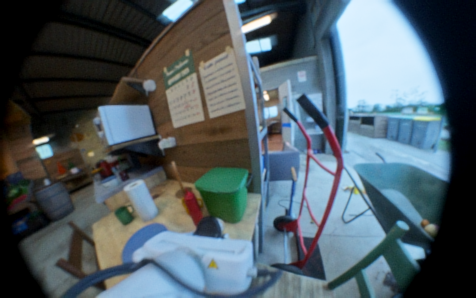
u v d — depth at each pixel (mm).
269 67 2517
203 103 548
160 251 127
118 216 434
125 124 604
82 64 2410
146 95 736
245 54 370
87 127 4720
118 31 2110
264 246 838
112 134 534
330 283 238
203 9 350
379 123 2284
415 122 1122
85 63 2438
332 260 535
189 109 602
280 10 1772
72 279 425
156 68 618
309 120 2444
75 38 1473
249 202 527
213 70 456
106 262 254
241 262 107
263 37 3459
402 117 1483
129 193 429
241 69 402
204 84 503
